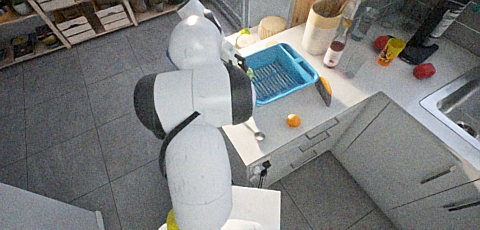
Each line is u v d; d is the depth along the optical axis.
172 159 0.329
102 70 2.506
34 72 2.525
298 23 1.608
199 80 0.369
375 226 1.567
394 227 1.560
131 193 1.749
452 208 1.031
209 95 0.362
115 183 1.797
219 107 0.368
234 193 0.870
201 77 0.372
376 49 1.271
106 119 2.140
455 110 1.251
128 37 2.813
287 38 1.349
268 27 1.457
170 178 0.347
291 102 1.088
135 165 1.875
